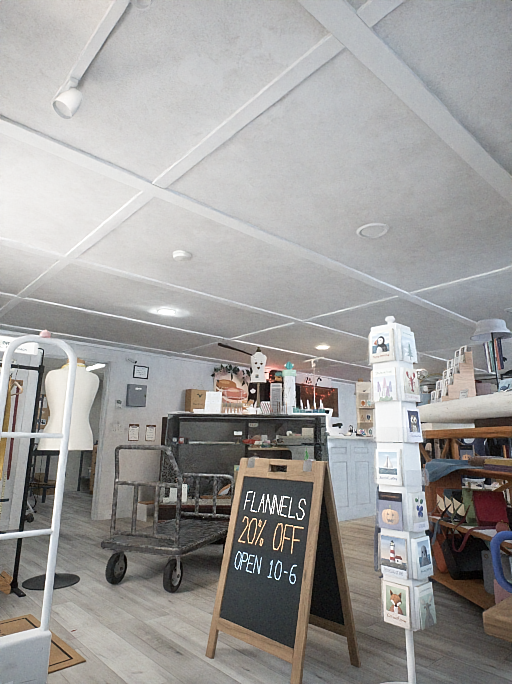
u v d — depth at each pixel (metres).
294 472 2.143
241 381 7.554
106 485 5.754
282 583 1.960
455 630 2.418
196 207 2.421
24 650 1.647
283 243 2.846
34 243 2.929
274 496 2.181
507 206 2.405
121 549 3.055
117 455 3.221
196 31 1.401
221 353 6.497
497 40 1.419
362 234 2.739
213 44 1.446
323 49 1.443
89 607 2.687
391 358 1.899
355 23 1.349
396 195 2.312
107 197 2.364
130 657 2.073
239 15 1.347
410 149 1.950
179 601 2.806
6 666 1.603
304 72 1.534
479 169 2.057
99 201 2.404
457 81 1.582
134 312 4.475
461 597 2.942
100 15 1.352
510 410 2.278
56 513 1.826
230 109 1.728
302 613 1.831
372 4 1.293
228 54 1.483
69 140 1.918
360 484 6.181
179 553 2.928
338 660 2.068
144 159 2.041
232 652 2.134
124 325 4.985
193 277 3.501
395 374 1.892
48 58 1.507
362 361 6.946
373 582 3.238
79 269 3.366
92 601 2.787
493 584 2.644
